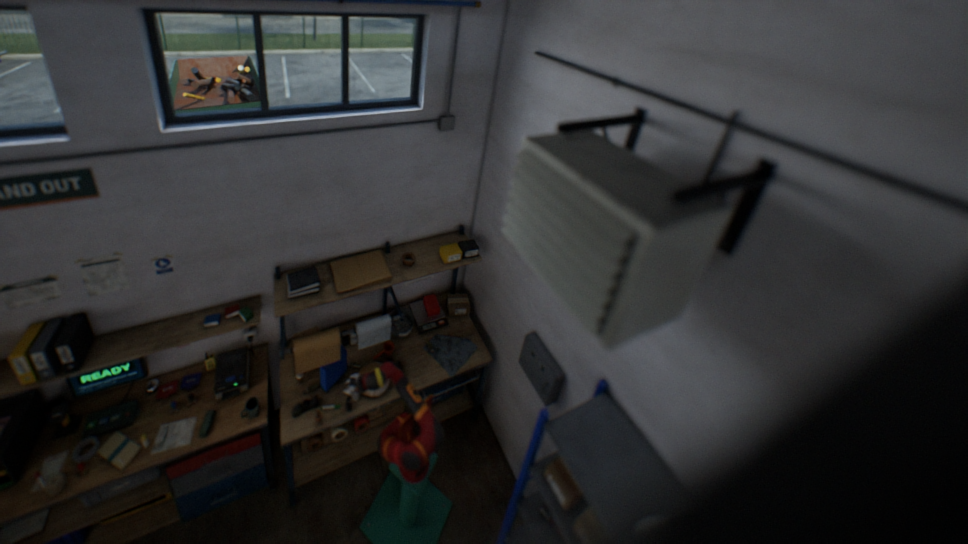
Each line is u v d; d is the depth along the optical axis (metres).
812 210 1.118
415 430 2.147
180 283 2.349
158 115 1.942
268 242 2.485
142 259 2.195
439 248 2.946
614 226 1.054
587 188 1.176
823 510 0.174
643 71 1.605
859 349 0.256
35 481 2.001
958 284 0.323
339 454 2.726
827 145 1.078
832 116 1.064
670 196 1.040
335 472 2.784
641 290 1.068
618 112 1.738
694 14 1.394
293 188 2.403
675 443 1.584
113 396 2.404
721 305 1.376
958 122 0.866
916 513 0.175
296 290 2.394
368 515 2.571
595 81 1.852
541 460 1.914
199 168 2.120
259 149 2.215
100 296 2.182
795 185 1.152
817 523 0.169
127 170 1.977
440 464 2.874
